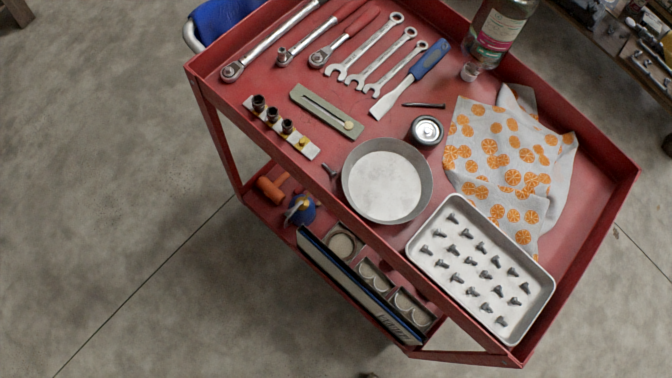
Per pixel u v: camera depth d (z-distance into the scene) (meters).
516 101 0.832
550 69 1.832
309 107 0.797
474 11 1.913
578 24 1.684
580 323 1.480
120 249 1.505
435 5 0.836
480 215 0.715
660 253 1.577
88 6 1.854
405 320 1.157
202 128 1.666
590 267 1.550
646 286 1.530
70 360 1.368
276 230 1.358
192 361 1.398
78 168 1.595
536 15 1.934
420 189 0.750
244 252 1.523
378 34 0.859
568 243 0.745
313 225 1.441
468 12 1.908
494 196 0.752
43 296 1.432
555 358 1.437
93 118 1.665
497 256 0.704
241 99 0.808
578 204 0.770
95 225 1.528
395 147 0.760
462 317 0.646
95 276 1.469
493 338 0.621
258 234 1.546
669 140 1.685
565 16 1.692
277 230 1.359
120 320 1.426
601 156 0.783
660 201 1.653
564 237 0.748
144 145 1.635
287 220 1.348
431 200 0.760
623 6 1.749
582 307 1.499
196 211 1.562
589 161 0.800
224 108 0.762
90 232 1.519
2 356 1.346
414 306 1.369
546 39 1.888
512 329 0.679
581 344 1.454
